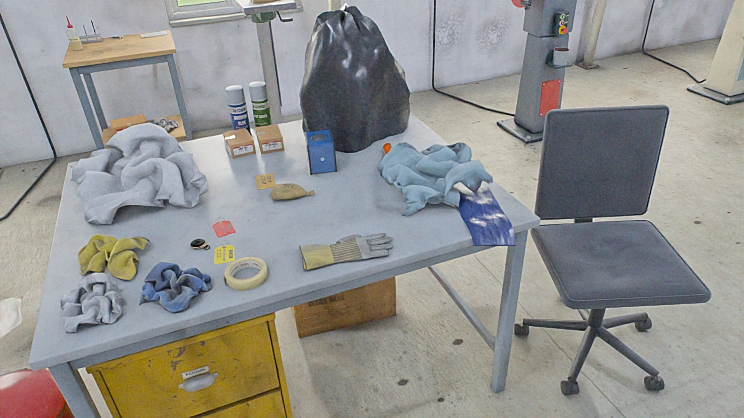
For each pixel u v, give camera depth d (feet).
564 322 6.727
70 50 9.904
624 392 6.224
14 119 11.376
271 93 11.247
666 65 15.972
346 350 6.913
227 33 12.152
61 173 11.382
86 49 9.925
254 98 6.442
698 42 17.837
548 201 6.424
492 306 7.511
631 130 6.009
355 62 5.913
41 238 9.328
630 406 6.062
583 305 5.427
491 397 6.228
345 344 7.002
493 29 14.745
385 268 4.494
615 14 16.094
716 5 17.488
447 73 14.881
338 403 6.230
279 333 7.209
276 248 4.678
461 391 6.314
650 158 6.191
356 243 4.617
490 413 6.047
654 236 6.248
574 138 6.037
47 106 11.493
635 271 5.724
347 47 5.854
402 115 6.522
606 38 16.419
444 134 12.388
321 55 5.722
